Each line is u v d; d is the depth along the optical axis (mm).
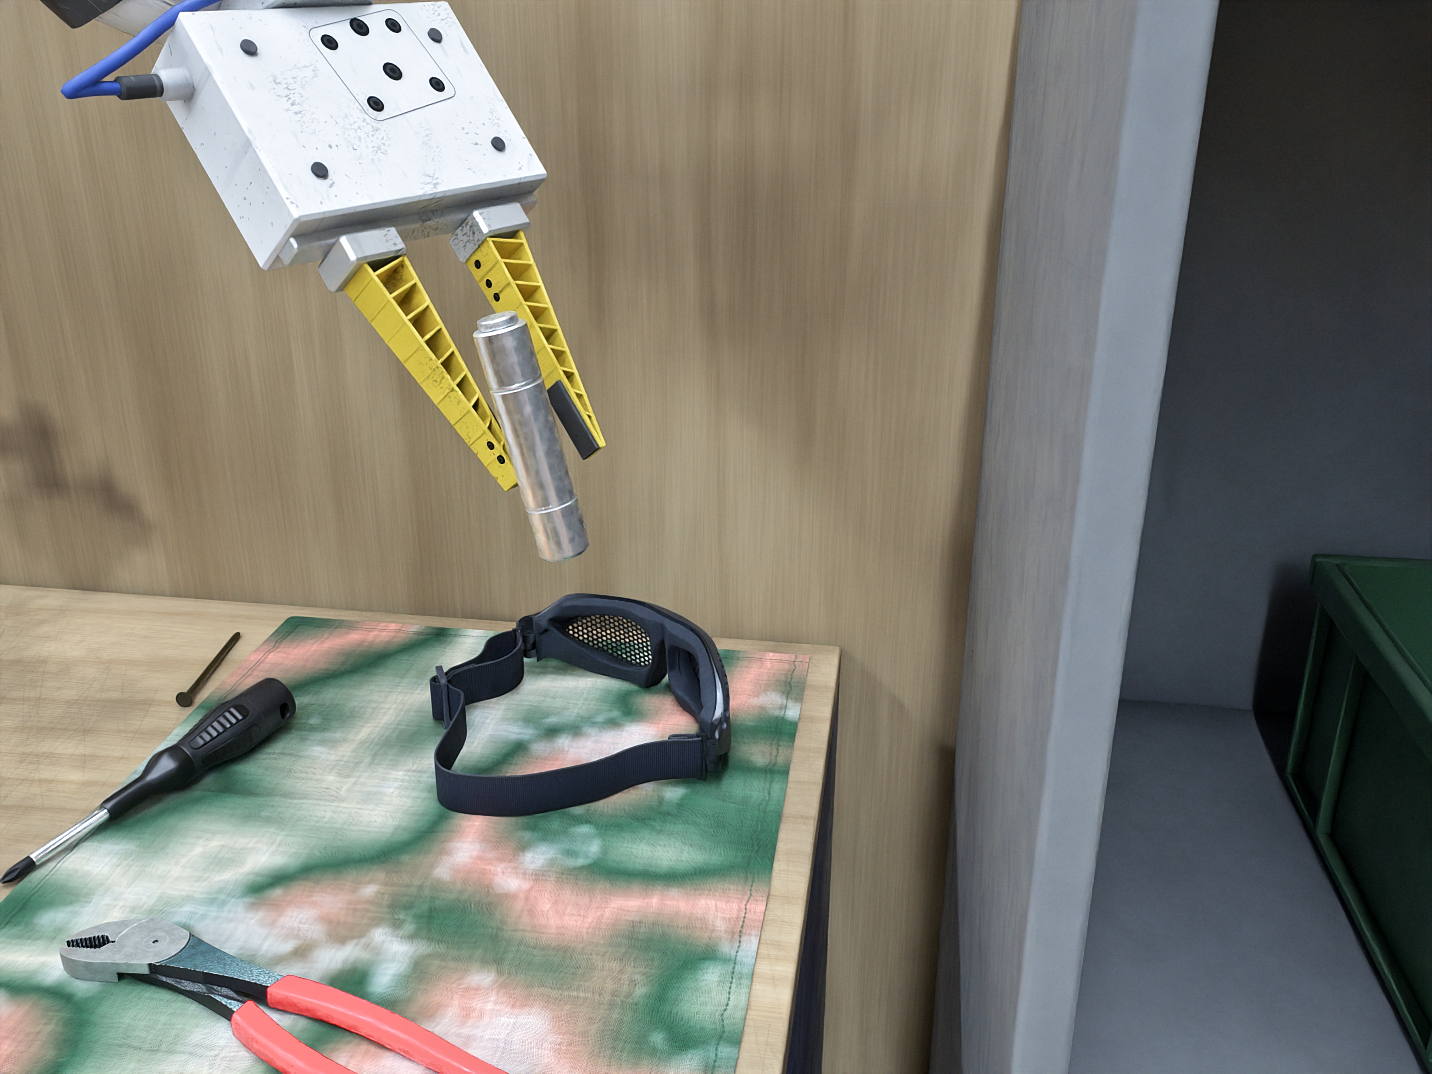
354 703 722
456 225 546
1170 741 720
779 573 779
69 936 552
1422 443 682
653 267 720
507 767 666
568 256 725
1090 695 333
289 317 764
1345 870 605
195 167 739
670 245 714
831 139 681
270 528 820
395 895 575
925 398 725
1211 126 640
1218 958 564
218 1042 498
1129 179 285
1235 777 689
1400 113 626
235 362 781
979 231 687
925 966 872
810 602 783
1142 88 277
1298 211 649
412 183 516
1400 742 557
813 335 721
